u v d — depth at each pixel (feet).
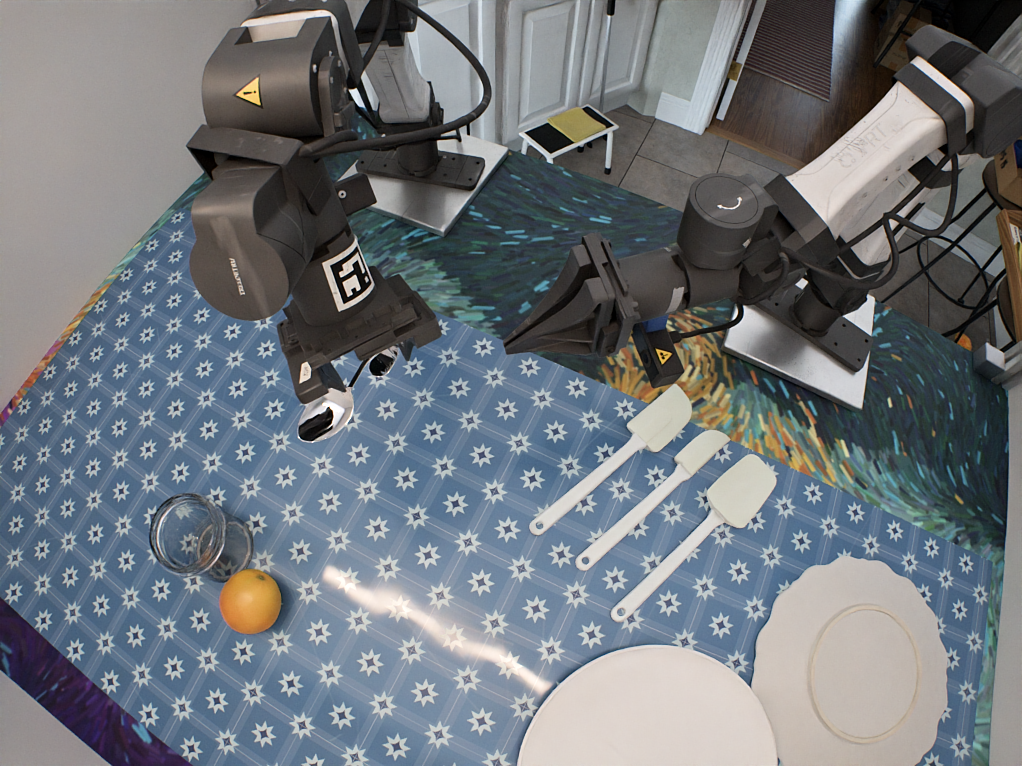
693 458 1.997
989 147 1.169
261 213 0.792
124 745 1.462
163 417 2.029
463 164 2.608
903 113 1.129
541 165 2.737
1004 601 1.767
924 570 1.850
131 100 2.023
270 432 2.024
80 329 2.207
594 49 5.669
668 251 1.423
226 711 1.558
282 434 2.023
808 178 1.330
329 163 2.711
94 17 1.689
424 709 1.618
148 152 2.263
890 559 1.873
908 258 6.248
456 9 4.163
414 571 1.822
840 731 1.515
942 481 2.028
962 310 5.921
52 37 1.597
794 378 2.179
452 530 1.892
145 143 2.219
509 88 5.414
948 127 1.068
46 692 1.510
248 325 2.238
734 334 2.253
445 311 2.302
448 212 2.498
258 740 1.525
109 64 1.834
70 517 1.809
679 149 6.848
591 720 1.596
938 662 1.658
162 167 2.393
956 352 2.342
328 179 1.031
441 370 2.173
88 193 2.039
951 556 1.875
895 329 2.378
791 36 8.821
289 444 2.006
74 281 2.163
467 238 2.489
